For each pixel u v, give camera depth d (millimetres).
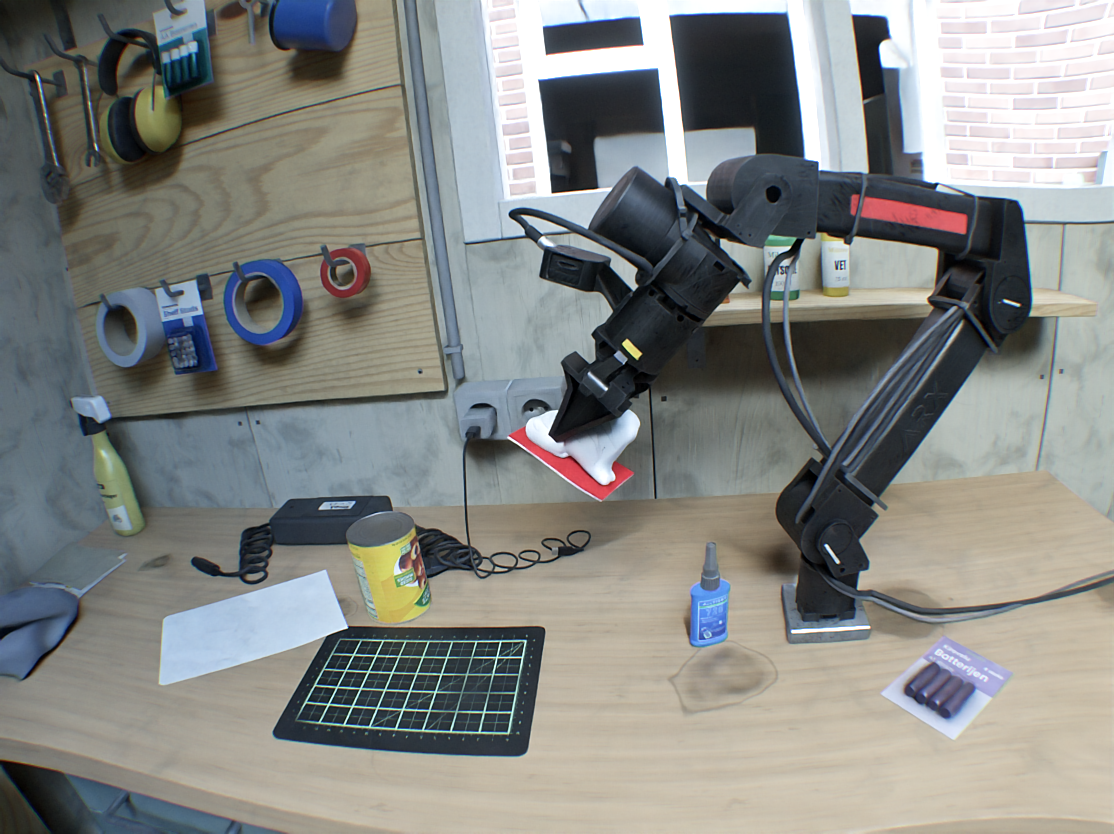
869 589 571
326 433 935
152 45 676
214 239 831
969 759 389
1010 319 456
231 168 790
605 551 777
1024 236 432
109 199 829
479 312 836
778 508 573
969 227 444
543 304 820
